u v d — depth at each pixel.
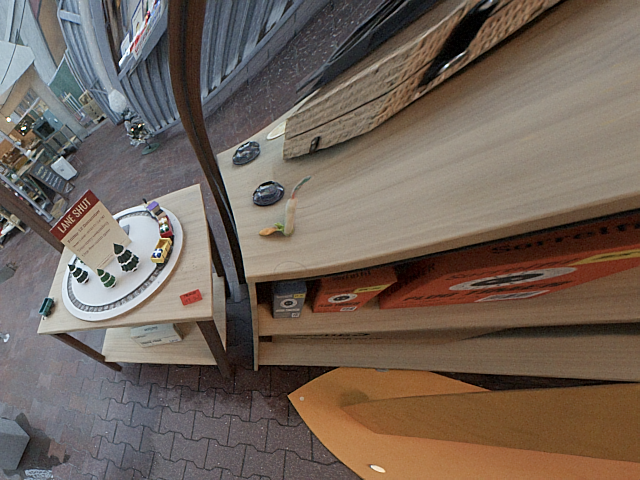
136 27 1.734
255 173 0.456
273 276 0.381
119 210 2.350
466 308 0.384
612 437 0.318
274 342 0.833
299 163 0.386
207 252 0.620
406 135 0.307
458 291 0.368
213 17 1.578
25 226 4.673
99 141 3.914
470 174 0.259
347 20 1.220
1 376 2.835
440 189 0.265
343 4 1.285
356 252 0.281
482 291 0.363
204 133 0.501
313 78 0.348
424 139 0.294
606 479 0.468
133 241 0.863
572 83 0.255
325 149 0.365
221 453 0.951
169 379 1.313
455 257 0.347
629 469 0.464
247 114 1.450
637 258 0.308
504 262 0.327
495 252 0.334
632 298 0.338
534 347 0.486
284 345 0.796
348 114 0.317
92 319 0.871
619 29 0.256
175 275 0.684
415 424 0.468
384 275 0.377
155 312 0.694
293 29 1.479
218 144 1.573
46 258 3.201
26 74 3.523
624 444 0.318
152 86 1.924
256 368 0.931
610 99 0.239
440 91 0.309
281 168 0.410
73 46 2.698
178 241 0.698
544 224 0.231
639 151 0.220
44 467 1.762
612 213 0.229
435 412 0.419
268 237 0.397
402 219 0.269
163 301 0.686
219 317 1.012
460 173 0.263
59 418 1.852
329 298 0.446
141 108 2.157
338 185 0.328
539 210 0.228
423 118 0.305
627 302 0.338
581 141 0.236
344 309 0.460
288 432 0.748
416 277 0.379
